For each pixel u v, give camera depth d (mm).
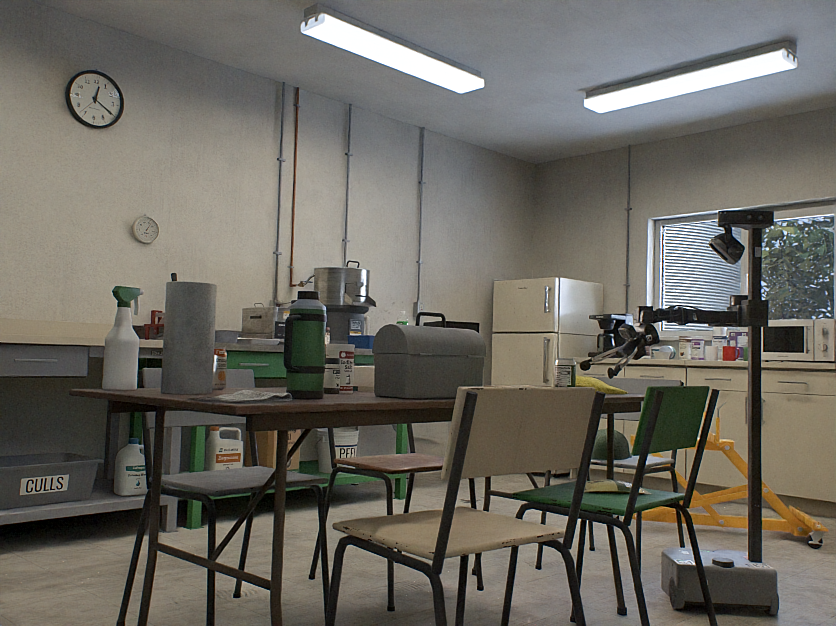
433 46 4543
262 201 5093
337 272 4982
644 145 6369
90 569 3145
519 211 6948
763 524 4144
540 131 6128
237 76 4987
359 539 1785
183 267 4698
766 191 5675
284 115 5228
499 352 6369
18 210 4073
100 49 4388
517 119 5844
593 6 3991
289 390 1923
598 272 6589
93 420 4312
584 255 6694
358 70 4953
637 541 3088
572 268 6769
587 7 4004
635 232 6374
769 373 5005
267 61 4854
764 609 2830
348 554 3479
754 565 2856
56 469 3558
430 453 6110
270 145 5146
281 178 5166
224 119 4914
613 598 2951
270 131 5148
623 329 2877
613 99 5038
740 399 5121
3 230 4022
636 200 6386
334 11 4112
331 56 4740
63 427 4203
